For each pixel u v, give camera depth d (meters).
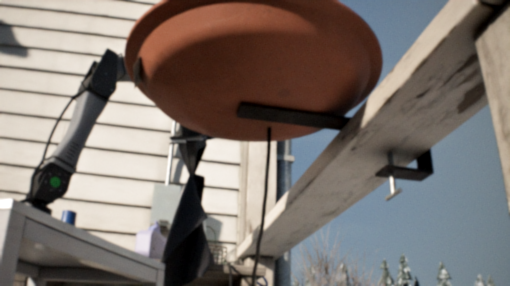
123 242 1.566
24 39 1.789
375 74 0.698
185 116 0.731
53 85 1.738
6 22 1.800
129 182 1.657
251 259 1.523
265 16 0.553
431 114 0.599
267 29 0.557
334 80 0.634
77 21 1.876
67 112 1.704
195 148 1.189
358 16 0.583
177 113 0.732
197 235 1.133
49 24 1.839
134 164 1.683
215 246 1.526
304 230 1.196
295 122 0.717
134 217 1.607
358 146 0.702
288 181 1.798
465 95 0.549
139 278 0.886
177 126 1.775
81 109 0.947
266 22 0.554
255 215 1.675
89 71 1.054
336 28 0.585
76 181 1.613
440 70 0.503
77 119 0.937
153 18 0.595
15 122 1.649
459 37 0.446
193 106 0.693
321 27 0.573
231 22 0.556
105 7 1.931
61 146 0.894
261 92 0.649
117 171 1.656
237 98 0.667
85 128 0.939
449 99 0.560
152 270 0.925
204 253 1.105
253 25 0.555
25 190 1.555
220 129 0.763
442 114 0.597
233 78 0.618
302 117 0.701
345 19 0.583
